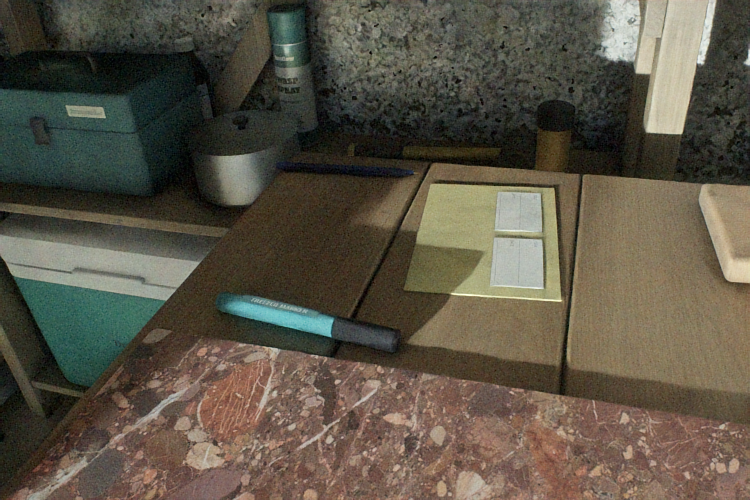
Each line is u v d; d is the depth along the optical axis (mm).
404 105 1217
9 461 1363
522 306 462
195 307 484
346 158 675
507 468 347
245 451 367
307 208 595
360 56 1186
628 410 374
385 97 1218
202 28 1245
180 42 1177
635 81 983
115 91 999
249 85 1254
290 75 1131
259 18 1173
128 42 1313
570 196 584
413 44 1143
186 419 389
